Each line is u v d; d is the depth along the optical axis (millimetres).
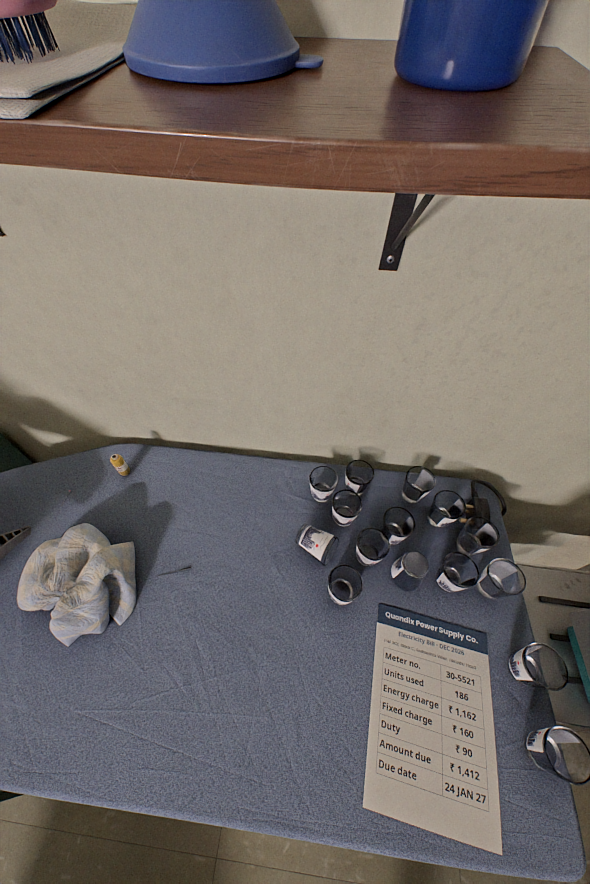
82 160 171
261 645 504
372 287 411
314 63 210
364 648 503
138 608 531
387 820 412
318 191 344
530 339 443
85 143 166
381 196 341
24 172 366
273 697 472
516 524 825
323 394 559
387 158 156
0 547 508
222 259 407
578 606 555
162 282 440
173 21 183
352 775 432
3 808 1000
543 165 153
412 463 682
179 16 182
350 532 597
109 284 452
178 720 459
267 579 554
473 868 394
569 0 240
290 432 650
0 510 619
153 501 628
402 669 489
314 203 352
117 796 422
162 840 967
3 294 486
